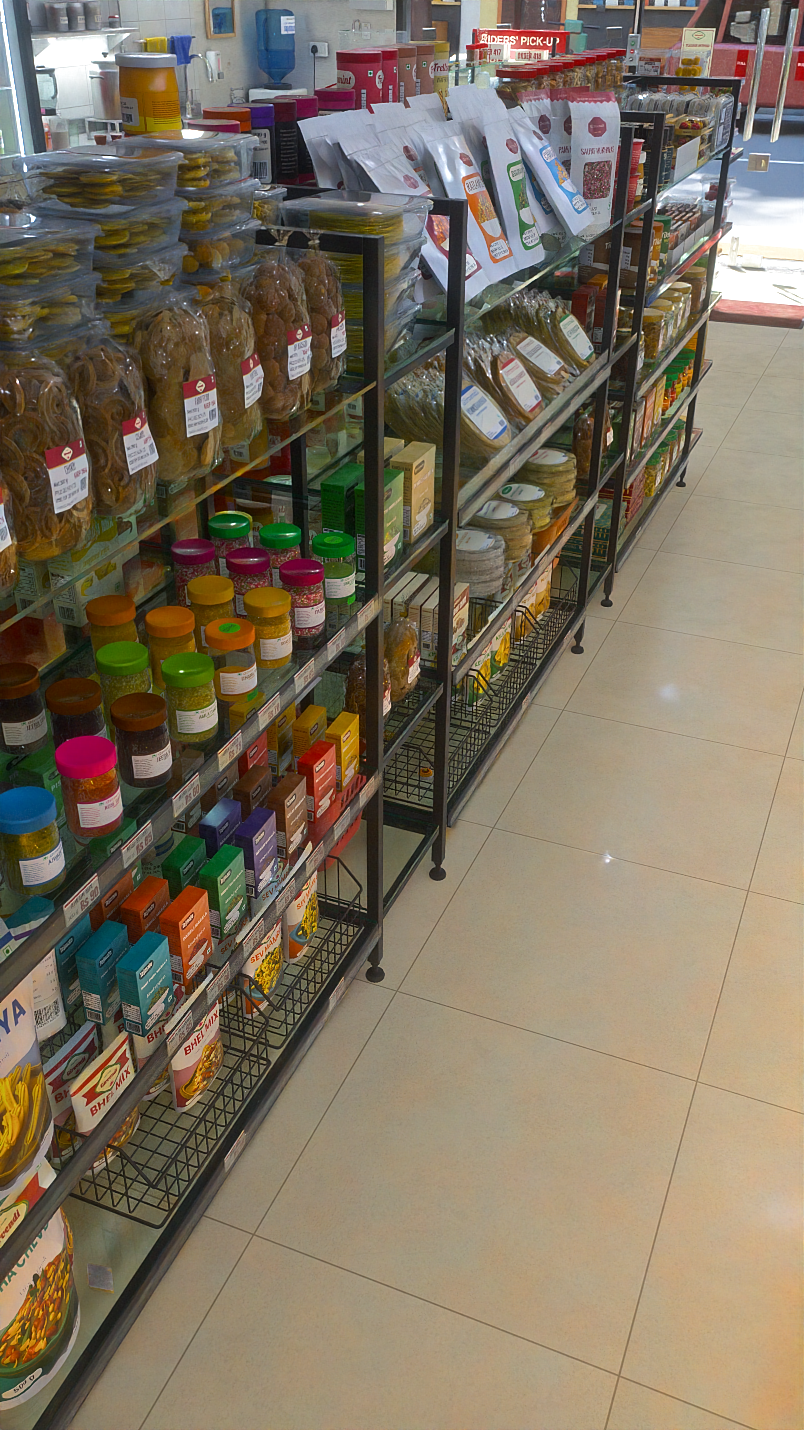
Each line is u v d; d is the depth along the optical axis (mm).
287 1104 2236
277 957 2192
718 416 5709
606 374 3264
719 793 3098
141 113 1873
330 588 1975
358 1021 2412
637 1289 1937
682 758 3233
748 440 5423
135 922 1721
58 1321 1637
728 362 6489
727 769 3191
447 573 2398
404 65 2807
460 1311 1901
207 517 2114
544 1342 1861
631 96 4083
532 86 3438
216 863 1800
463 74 10443
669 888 2774
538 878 2798
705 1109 2240
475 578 2814
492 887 2768
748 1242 2011
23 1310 1566
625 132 2991
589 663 3669
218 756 1626
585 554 3557
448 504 2325
